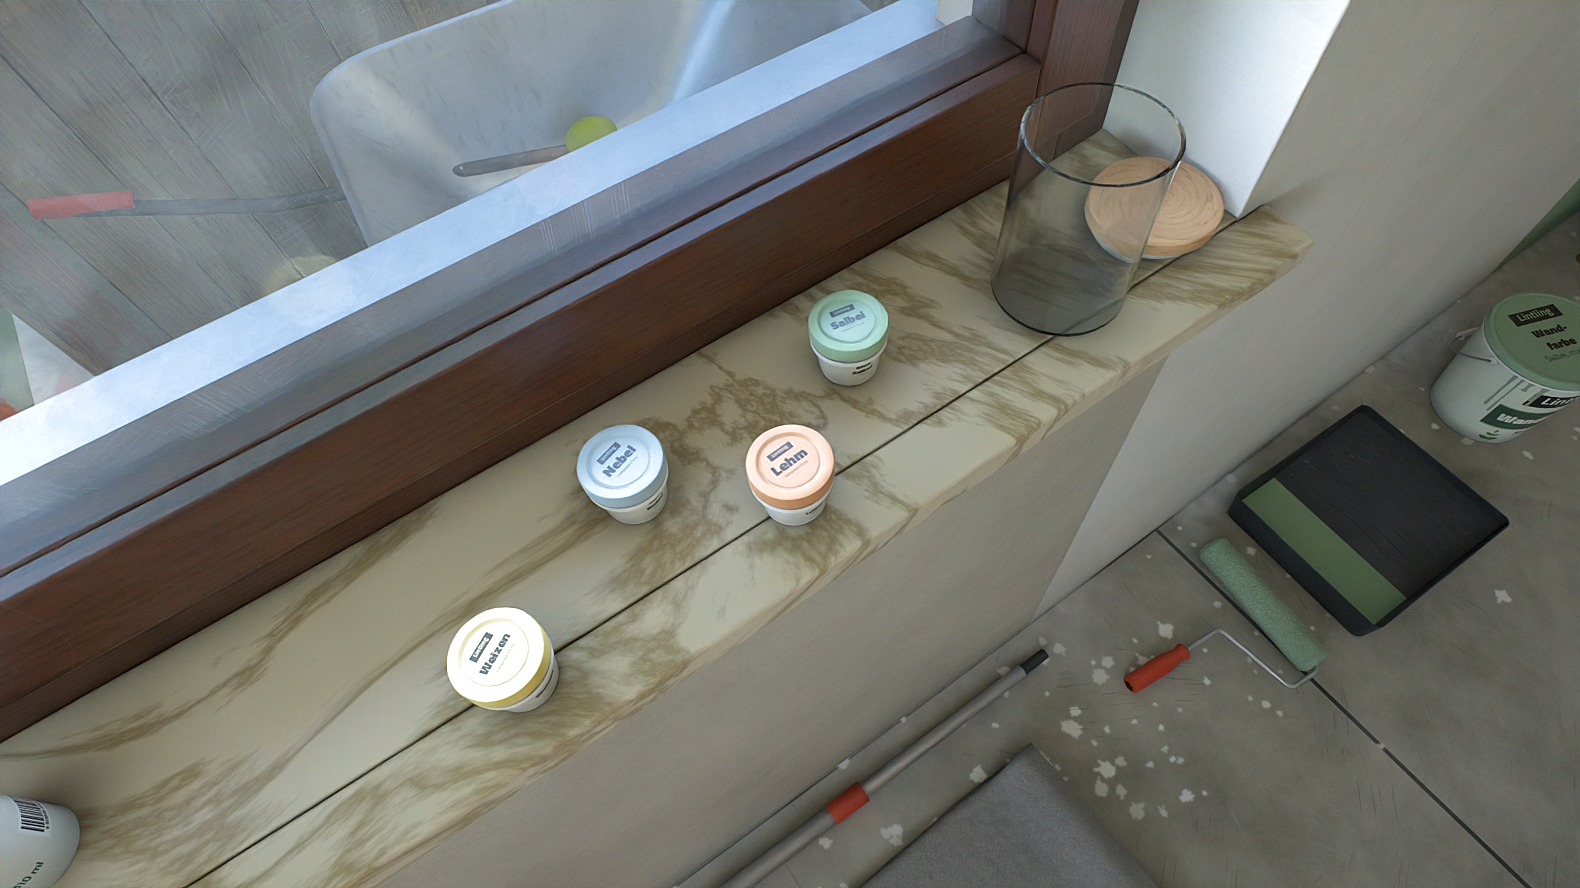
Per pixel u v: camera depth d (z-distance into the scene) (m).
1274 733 1.322
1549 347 1.418
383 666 0.491
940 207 0.653
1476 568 1.446
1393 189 0.844
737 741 0.870
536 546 0.527
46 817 0.434
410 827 0.445
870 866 1.252
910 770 1.319
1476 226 1.264
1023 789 1.253
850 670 0.935
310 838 0.444
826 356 0.545
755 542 0.522
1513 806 1.253
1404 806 1.260
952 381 0.577
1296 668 1.357
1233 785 1.286
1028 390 0.571
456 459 0.536
